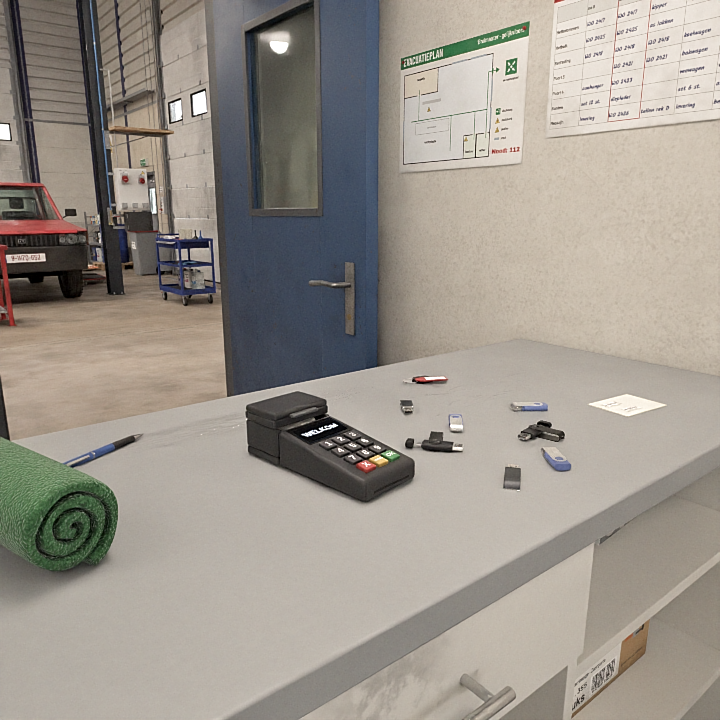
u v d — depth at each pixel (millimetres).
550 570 608
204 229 11158
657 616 1252
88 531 495
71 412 3879
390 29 1650
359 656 420
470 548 535
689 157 1106
